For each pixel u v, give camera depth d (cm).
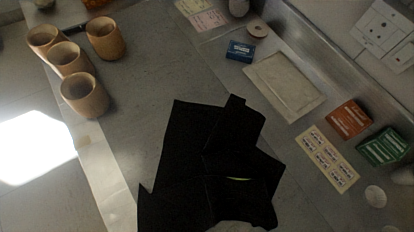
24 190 122.7
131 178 45.9
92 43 53.2
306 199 46.4
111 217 42.6
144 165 47.3
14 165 128.3
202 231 42.1
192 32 66.0
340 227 44.6
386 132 47.1
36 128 139.2
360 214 46.0
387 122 50.2
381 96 48.7
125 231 41.7
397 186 49.3
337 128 53.7
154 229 41.8
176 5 70.8
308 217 44.8
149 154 48.4
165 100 54.7
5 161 128.9
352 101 53.1
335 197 47.3
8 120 140.3
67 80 45.8
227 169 45.8
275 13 64.3
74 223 117.3
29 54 164.3
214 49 63.6
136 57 60.0
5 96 147.6
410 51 38.0
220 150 48.0
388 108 48.5
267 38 67.1
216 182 43.9
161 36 64.1
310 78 61.4
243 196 43.5
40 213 118.2
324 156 51.2
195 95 55.9
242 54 60.3
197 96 55.8
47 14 65.4
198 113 53.5
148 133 50.6
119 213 43.1
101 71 57.2
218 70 60.3
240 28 68.2
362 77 50.4
